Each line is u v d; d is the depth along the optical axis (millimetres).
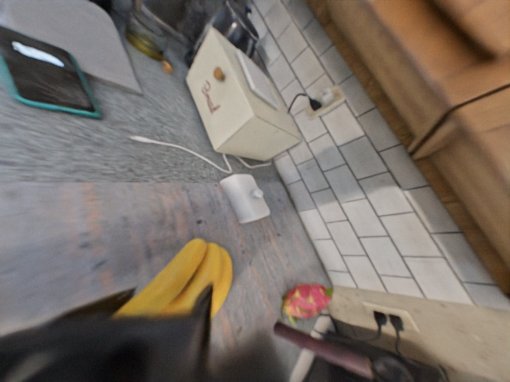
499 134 124
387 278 426
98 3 317
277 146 457
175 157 313
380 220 420
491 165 134
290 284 385
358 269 472
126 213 217
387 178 396
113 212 208
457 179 278
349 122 434
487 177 197
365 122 410
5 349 67
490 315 322
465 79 131
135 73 334
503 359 319
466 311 343
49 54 221
